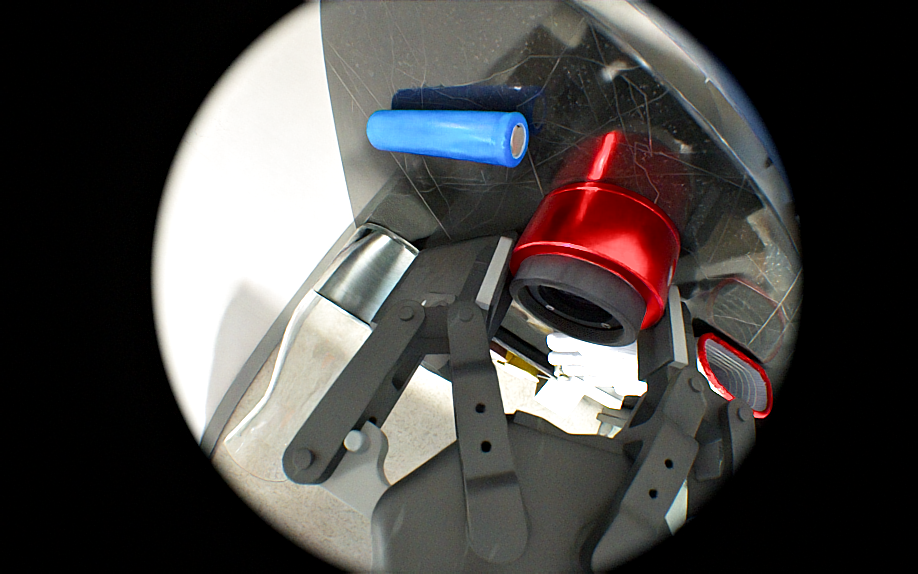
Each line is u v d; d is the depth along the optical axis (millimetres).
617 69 65
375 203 221
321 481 64
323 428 68
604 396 387
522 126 91
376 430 76
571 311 125
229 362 376
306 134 477
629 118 74
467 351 84
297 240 442
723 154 67
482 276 109
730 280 102
